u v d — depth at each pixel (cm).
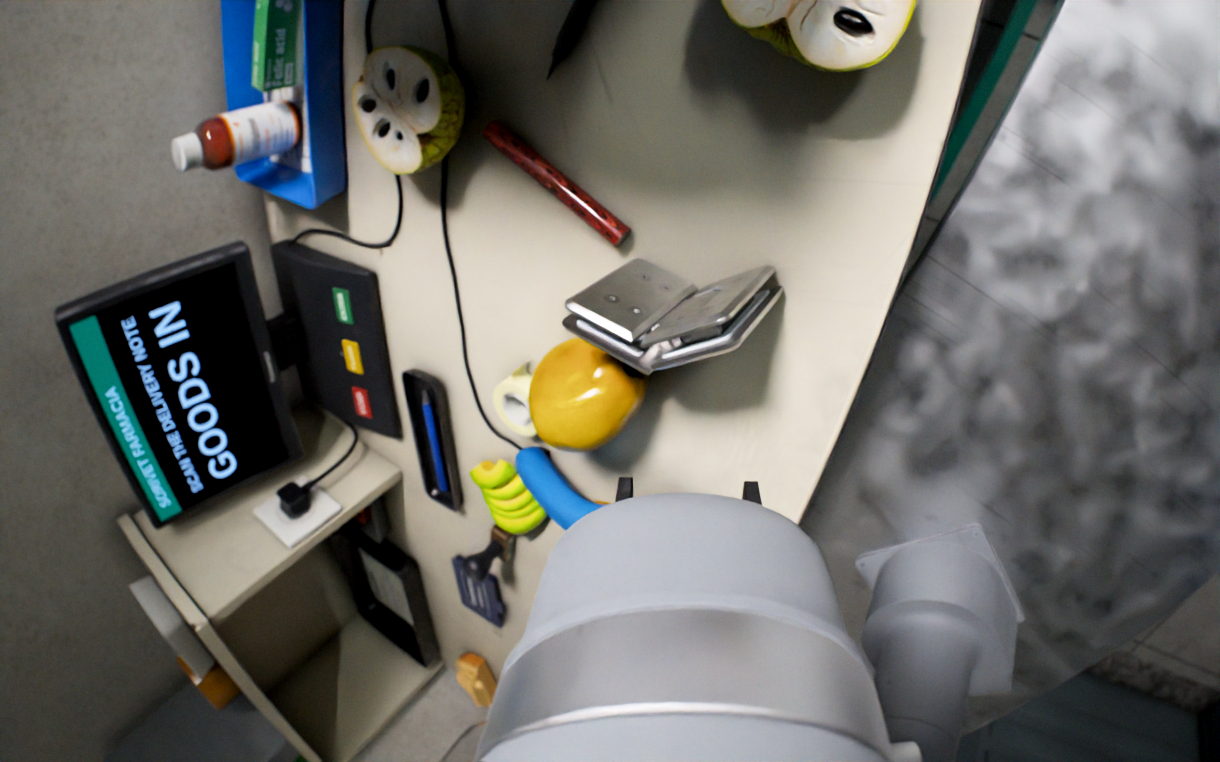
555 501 48.9
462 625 89.7
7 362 40.6
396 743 95.3
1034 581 42.4
